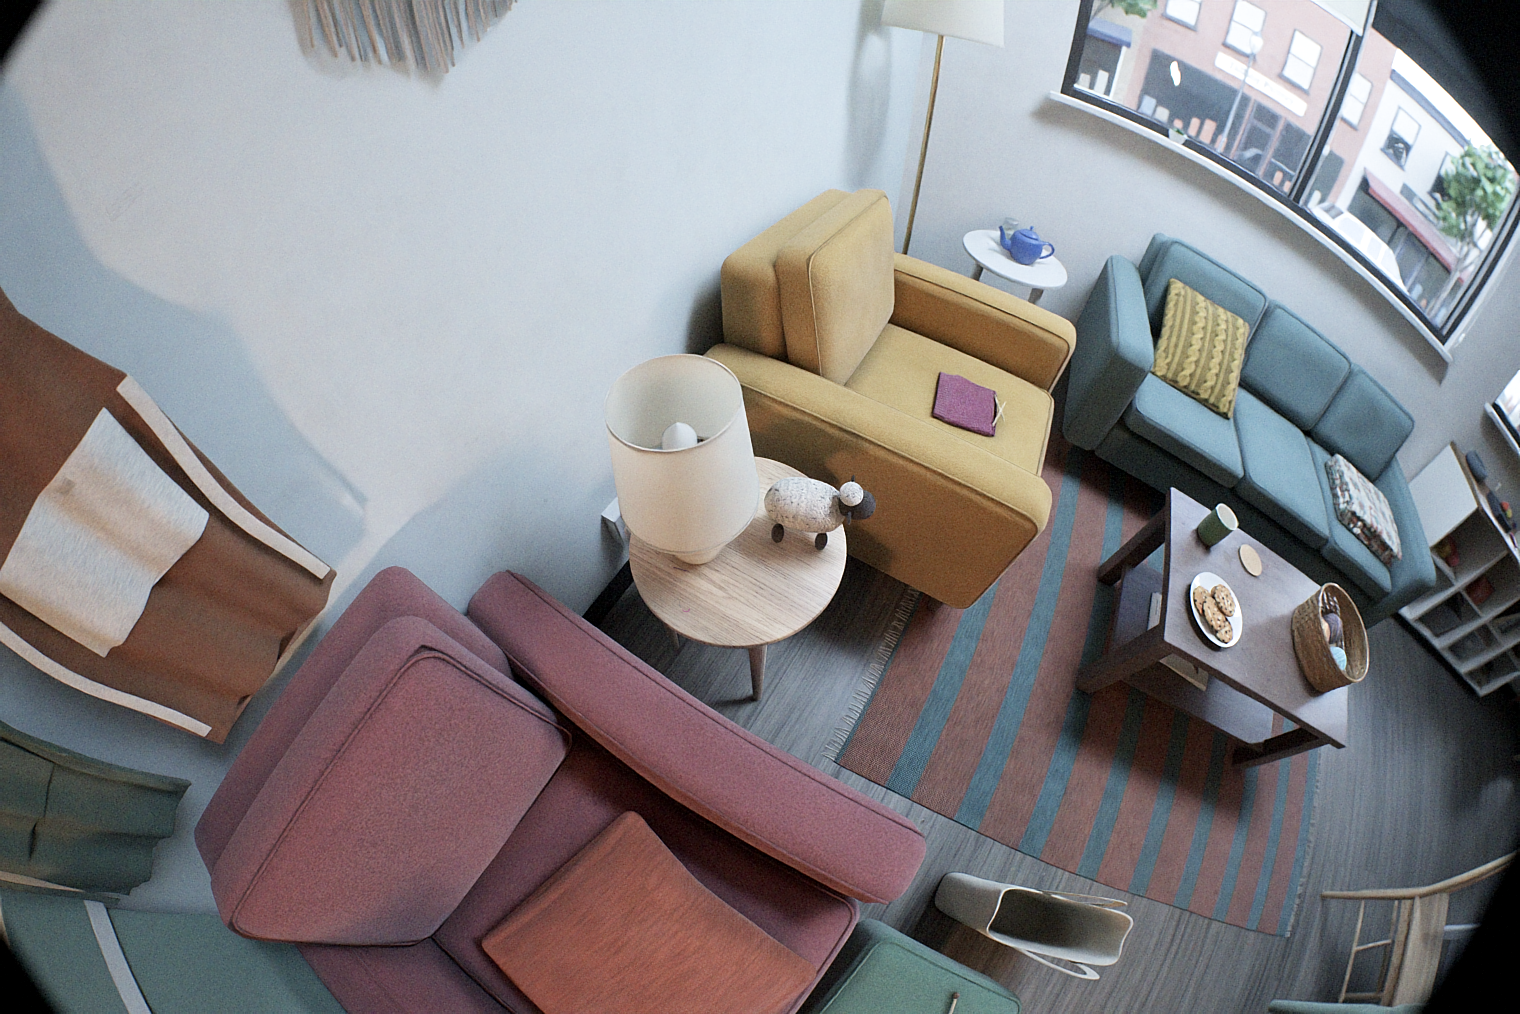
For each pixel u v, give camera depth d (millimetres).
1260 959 490
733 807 563
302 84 240
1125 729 1058
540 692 690
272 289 332
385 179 383
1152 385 1279
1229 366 1146
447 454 658
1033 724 1108
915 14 852
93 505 179
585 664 677
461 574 784
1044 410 1206
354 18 230
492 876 612
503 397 711
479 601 735
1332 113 510
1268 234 1021
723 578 842
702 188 869
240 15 140
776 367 1033
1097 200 1460
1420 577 619
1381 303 745
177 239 214
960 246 2016
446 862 499
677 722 629
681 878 577
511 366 697
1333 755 799
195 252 237
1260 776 862
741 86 783
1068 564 1381
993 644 1252
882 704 1179
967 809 1001
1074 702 1128
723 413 730
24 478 111
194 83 146
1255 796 830
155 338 232
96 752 201
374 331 469
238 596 356
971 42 1266
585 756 754
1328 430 1066
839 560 856
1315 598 695
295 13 183
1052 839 920
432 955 506
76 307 141
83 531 177
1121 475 1583
